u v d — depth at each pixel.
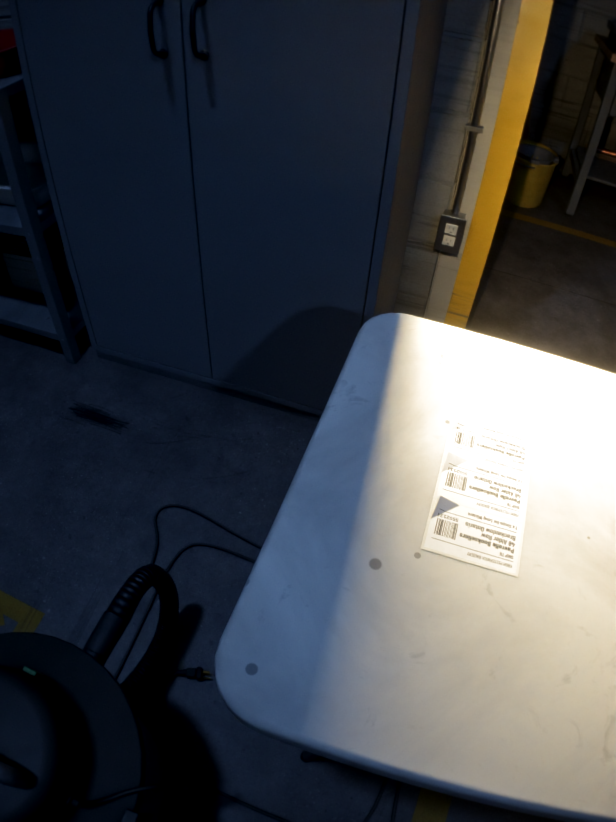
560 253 2.361
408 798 0.968
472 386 0.711
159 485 1.469
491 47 1.094
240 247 1.259
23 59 1.047
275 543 0.554
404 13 0.780
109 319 1.620
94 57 1.003
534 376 0.728
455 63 1.176
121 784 0.636
